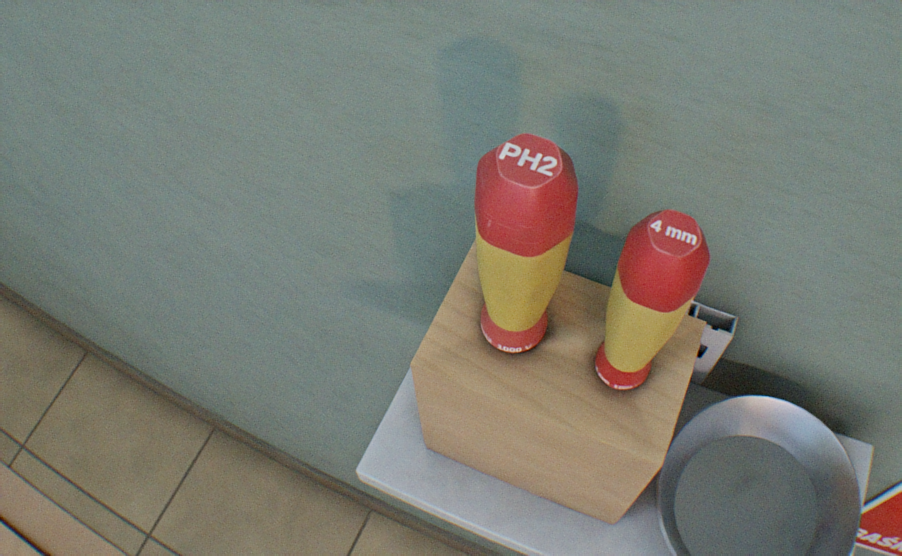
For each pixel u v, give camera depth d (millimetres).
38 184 715
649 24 251
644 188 314
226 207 522
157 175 539
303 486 1223
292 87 373
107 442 1262
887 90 224
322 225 473
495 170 215
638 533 342
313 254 513
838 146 250
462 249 418
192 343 891
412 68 323
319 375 732
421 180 384
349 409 781
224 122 432
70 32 439
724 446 365
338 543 1161
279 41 350
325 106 373
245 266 593
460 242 413
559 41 275
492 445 322
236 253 581
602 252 362
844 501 326
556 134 314
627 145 299
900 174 245
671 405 274
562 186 213
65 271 956
